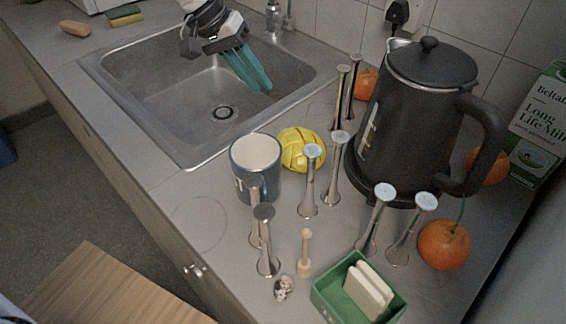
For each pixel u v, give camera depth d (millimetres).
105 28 971
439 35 665
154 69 986
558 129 485
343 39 850
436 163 489
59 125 2034
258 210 372
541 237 393
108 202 1641
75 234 1518
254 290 449
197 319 524
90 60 845
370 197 504
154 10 1053
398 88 432
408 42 491
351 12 790
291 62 871
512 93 620
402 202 523
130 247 1475
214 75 1097
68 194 1674
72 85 775
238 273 465
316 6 858
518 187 567
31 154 1866
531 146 527
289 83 917
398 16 645
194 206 542
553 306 229
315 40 914
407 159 480
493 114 386
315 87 758
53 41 920
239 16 521
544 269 302
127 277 571
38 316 526
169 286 1356
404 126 451
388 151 488
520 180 568
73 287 558
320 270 468
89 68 817
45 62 845
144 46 932
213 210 537
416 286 452
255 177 404
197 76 1094
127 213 1598
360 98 712
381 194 387
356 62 594
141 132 663
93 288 557
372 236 451
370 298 386
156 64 983
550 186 578
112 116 697
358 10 773
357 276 394
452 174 587
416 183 508
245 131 658
